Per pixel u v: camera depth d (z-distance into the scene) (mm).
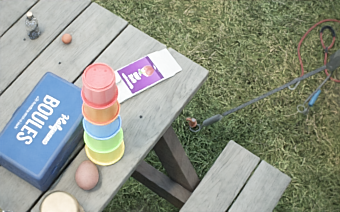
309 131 2258
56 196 1187
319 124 2287
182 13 2530
